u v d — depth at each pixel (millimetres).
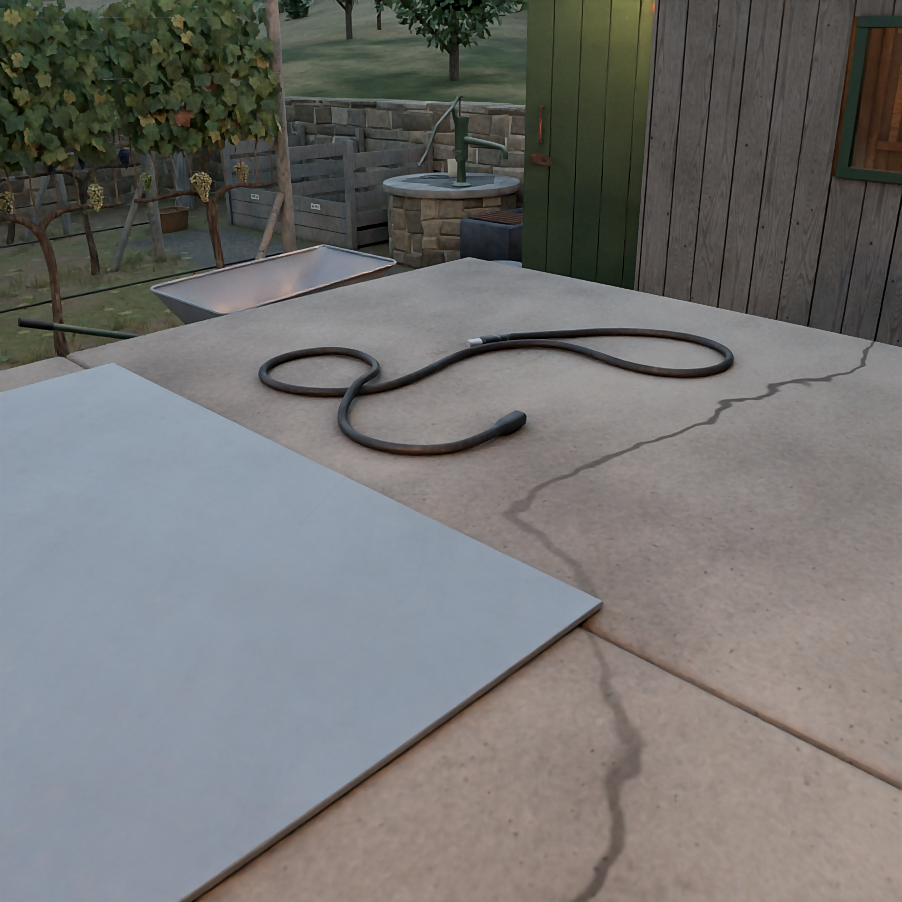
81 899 258
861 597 412
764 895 264
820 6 2687
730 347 767
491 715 342
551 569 439
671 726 334
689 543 460
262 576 426
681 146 3190
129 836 281
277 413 633
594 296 929
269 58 5030
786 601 410
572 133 3957
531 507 499
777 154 2946
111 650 372
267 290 3997
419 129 7606
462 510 496
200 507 491
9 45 3990
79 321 5391
